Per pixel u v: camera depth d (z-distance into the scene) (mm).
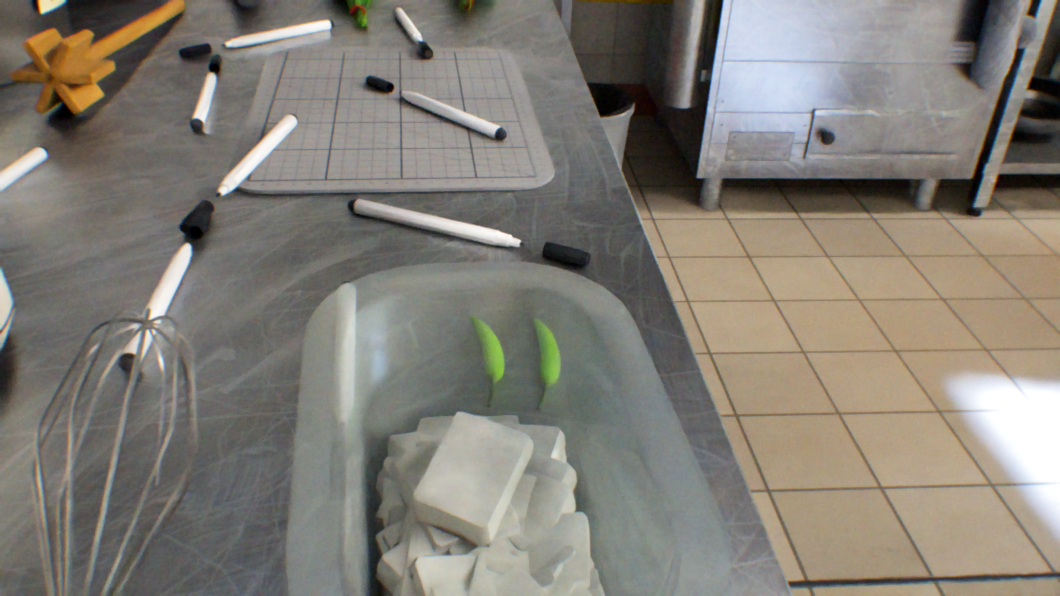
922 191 2528
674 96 2298
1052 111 2672
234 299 494
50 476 377
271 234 556
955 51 2258
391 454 336
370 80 765
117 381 431
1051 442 1730
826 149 2363
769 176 2400
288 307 490
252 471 384
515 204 603
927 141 2381
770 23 2186
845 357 1938
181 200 589
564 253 537
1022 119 2525
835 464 1655
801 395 1822
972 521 1549
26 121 688
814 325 2037
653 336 480
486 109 736
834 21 2196
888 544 1498
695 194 2578
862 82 2282
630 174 2674
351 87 767
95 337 460
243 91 758
